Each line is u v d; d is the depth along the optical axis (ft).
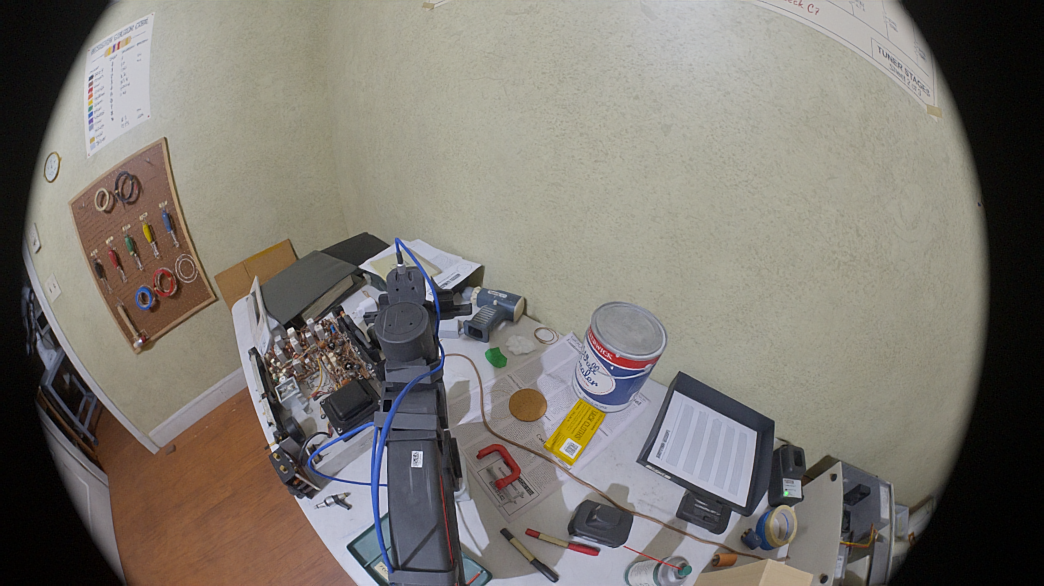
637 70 1.244
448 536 0.621
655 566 0.698
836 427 0.968
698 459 1.404
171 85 1.145
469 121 2.182
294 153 3.562
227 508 1.865
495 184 2.333
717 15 0.744
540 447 1.619
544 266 2.401
